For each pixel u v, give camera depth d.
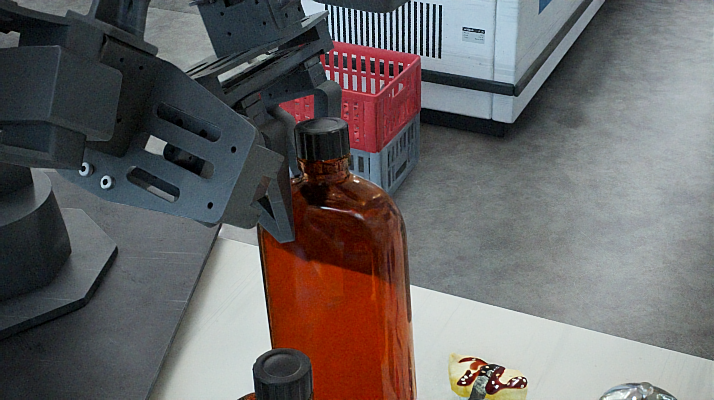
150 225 1.028
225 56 0.584
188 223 1.029
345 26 3.208
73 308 0.909
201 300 0.962
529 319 0.924
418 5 3.063
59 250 0.947
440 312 0.936
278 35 0.569
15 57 0.388
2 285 0.902
